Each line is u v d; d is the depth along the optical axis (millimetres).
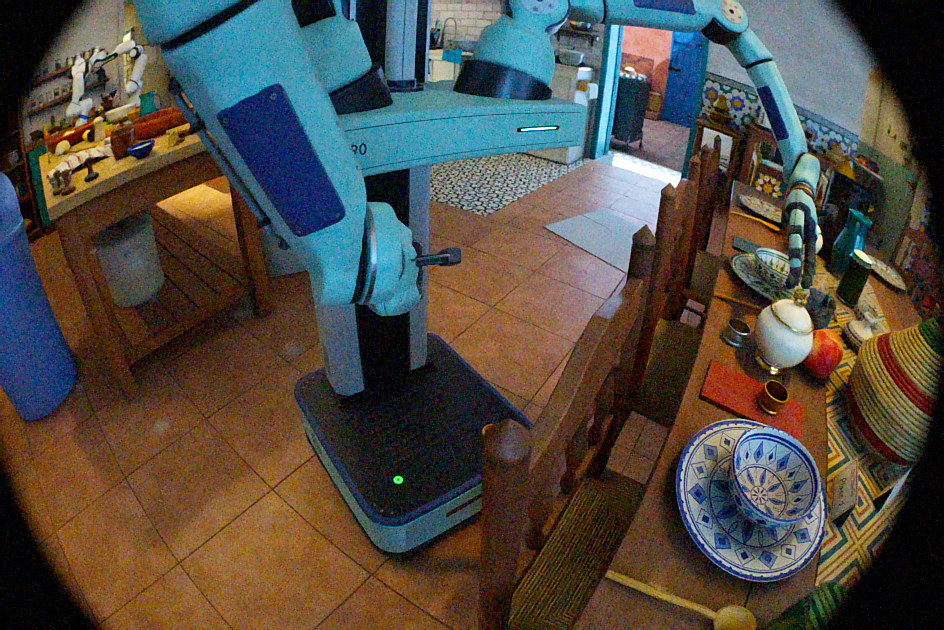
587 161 4132
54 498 895
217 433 1308
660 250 768
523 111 634
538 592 585
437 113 553
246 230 1610
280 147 224
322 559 1006
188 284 1671
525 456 269
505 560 341
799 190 605
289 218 271
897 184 2816
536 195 3194
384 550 968
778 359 551
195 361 1578
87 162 951
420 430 1090
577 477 584
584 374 377
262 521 1072
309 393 1163
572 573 614
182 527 992
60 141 1563
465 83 689
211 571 901
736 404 525
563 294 2120
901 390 366
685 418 517
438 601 938
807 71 2448
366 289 351
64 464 1024
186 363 1562
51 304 1786
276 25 174
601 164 4100
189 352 1617
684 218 979
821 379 573
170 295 1598
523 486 289
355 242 314
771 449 413
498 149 645
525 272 2267
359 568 999
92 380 1391
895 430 360
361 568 1000
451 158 605
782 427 483
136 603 733
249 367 1586
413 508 904
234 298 1699
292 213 267
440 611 914
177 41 150
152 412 1328
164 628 704
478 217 2794
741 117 3104
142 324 1427
